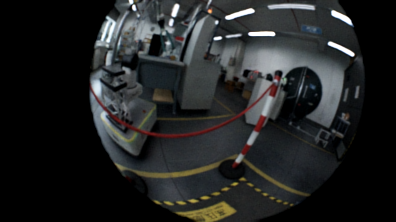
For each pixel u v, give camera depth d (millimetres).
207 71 1440
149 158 375
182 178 371
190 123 1190
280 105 1898
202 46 1277
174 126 985
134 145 273
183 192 232
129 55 392
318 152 688
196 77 1350
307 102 1578
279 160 758
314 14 1093
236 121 1659
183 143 785
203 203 178
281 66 3650
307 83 1598
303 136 1361
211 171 551
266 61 4261
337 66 1490
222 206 175
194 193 261
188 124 1150
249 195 300
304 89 1626
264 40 4392
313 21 1388
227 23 4250
